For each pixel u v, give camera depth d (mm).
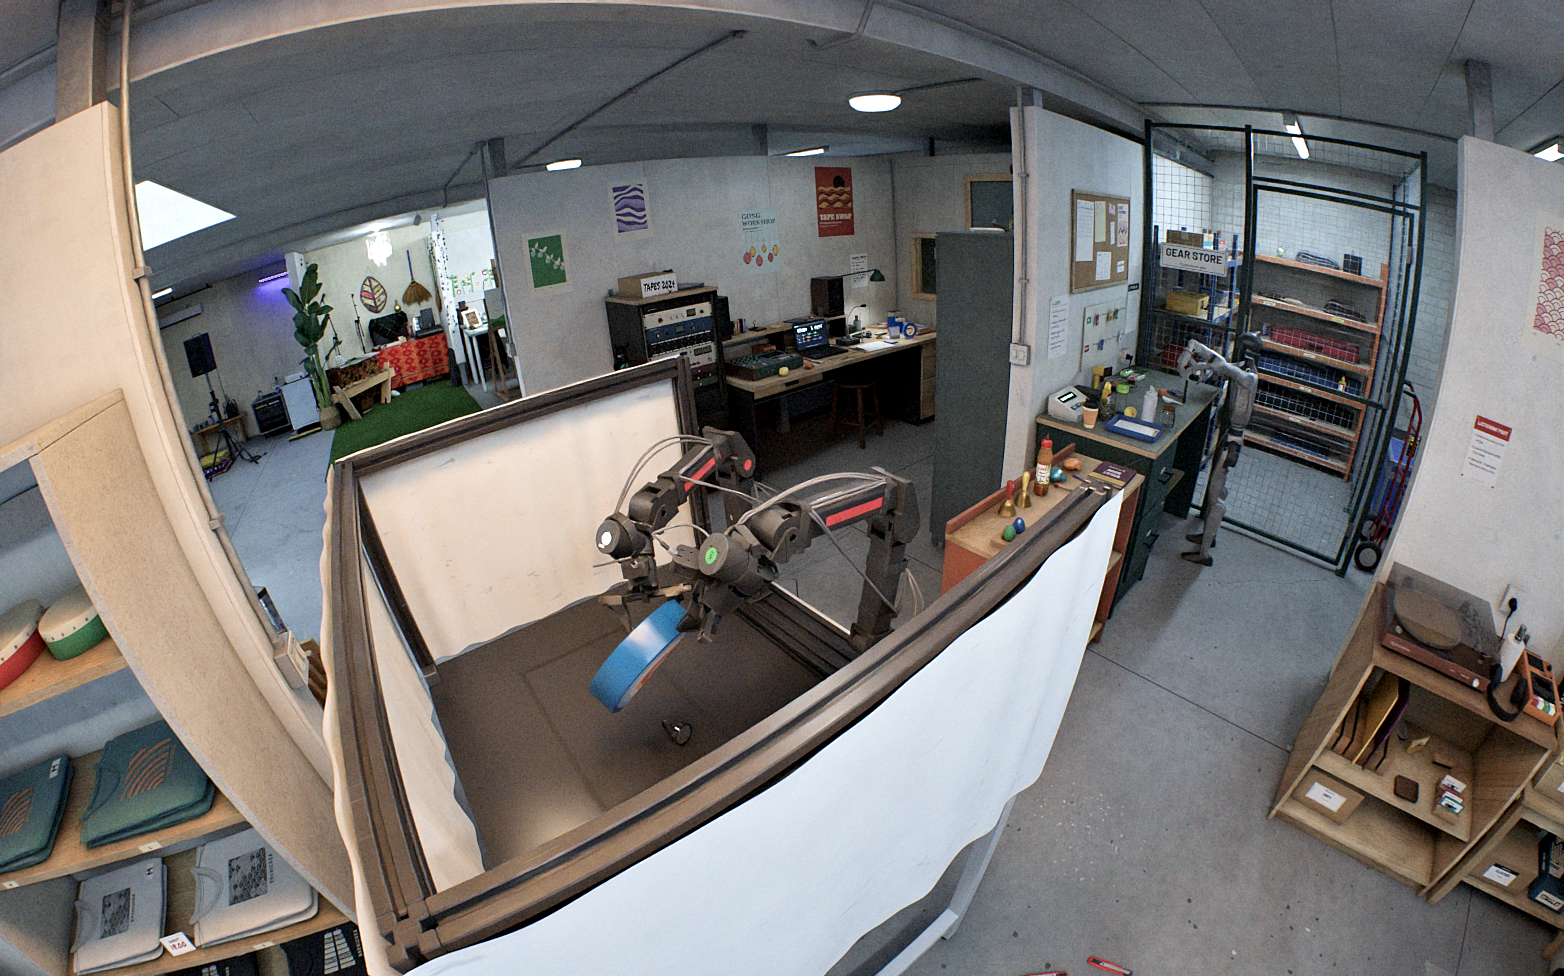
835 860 480
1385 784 974
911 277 5096
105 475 476
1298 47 1051
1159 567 2780
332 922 687
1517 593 730
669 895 343
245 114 1199
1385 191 2473
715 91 2695
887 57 2139
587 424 1423
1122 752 1800
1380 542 2211
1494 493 819
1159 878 1297
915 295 5131
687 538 1735
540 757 1051
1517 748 576
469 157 3285
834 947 608
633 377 1407
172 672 524
